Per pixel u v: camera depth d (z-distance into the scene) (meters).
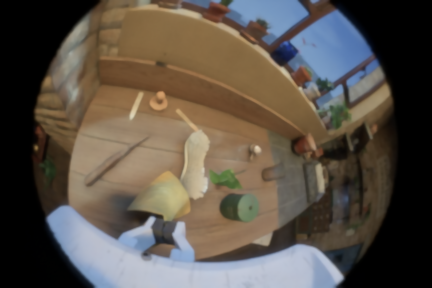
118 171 0.259
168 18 0.162
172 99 0.432
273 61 0.334
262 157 0.583
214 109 0.526
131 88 0.352
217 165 0.434
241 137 0.550
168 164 0.347
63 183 0.403
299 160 0.853
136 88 0.359
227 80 0.399
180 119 0.421
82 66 0.121
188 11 0.197
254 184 0.494
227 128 0.524
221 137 0.489
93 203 0.178
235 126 0.556
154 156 0.333
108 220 0.188
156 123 0.369
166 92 0.409
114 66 0.236
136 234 0.056
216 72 0.365
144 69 0.293
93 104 0.251
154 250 0.222
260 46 0.355
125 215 0.226
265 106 0.523
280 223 0.501
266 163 0.585
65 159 0.497
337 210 1.335
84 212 0.145
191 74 0.348
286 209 0.562
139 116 0.343
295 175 0.732
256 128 0.641
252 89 0.438
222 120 0.526
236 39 0.246
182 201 0.236
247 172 0.496
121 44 0.185
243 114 0.567
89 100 0.248
